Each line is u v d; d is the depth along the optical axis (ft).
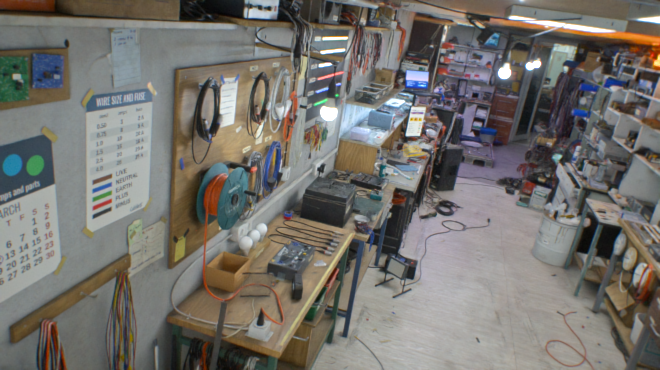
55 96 3.997
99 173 4.757
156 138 5.546
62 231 4.464
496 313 13.210
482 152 28.557
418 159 17.010
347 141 14.203
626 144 17.137
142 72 5.043
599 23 8.630
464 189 23.170
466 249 16.813
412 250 16.119
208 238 7.306
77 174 4.483
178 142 5.901
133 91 4.967
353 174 14.428
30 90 3.754
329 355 10.609
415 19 24.226
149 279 6.087
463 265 15.631
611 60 22.760
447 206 20.310
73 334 4.938
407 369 10.551
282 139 9.468
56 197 4.301
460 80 27.737
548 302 14.187
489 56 32.602
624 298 12.645
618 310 12.436
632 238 12.080
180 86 5.668
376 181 13.541
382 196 12.932
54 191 4.256
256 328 6.460
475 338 11.987
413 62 22.888
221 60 6.576
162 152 5.726
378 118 16.192
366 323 11.913
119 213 5.201
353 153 14.254
